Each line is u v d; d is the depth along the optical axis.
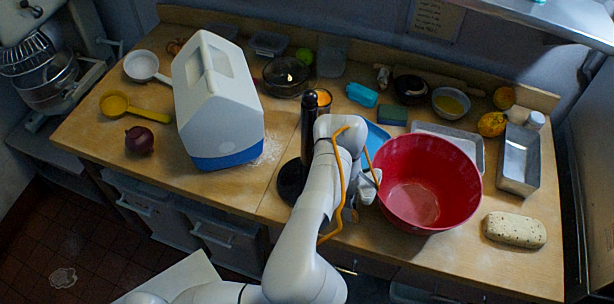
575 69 1.092
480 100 1.251
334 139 0.627
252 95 0.909
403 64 1.294
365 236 0.927
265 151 1.084
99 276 1.697
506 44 1.133
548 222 0.954
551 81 1.167
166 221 1.475
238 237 1.297
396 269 0.979
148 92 1.232
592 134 0.991
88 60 1.584
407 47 1.289
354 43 1.296
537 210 0.979
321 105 1.053
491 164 1.077
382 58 1.306
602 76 0.985
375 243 0.916
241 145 0.953
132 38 1.725
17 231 1.809
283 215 0.959
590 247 0.856
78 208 1.929
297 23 1.366
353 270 0.995
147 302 0.668
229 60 0.944
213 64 0.918
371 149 1.098
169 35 1.444
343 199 0.552
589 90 1.061
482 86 1.243
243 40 1.421
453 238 0.926
